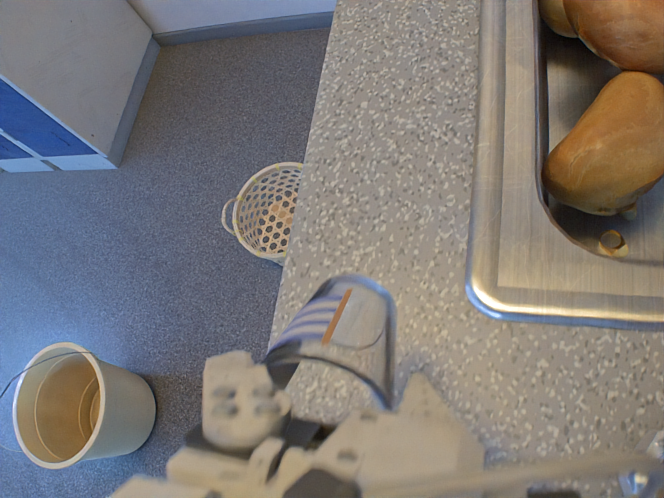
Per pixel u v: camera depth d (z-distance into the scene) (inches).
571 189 14.34
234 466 4.29
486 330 10.83
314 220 12.94
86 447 41.39
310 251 12.69
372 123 13.42
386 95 13.59
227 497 3.98
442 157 12.50
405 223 12.20
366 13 14.81
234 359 7.45
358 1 15.07
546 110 18.83
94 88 58.91
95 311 58.65
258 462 4.15
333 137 13.62
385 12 14.62
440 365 10.87
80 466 52.43
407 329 11.34
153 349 54.59
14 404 45.20
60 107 54.27
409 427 4.73
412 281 11.68
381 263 12.04
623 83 15.22
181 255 57.59
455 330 11.03
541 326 10.51
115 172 65.19
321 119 13.94
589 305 10.19
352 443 4.40
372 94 13.73
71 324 59.11
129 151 65.70
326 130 13.76
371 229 12.41
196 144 62.53
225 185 59.06
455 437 4.53
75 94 56.17
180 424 50.75
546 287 10.64
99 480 51.22
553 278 10.66
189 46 69.31
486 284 10.98
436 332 11.13
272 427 4.54
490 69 12.74
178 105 65.84
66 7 53.27
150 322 55.85
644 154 13.44
